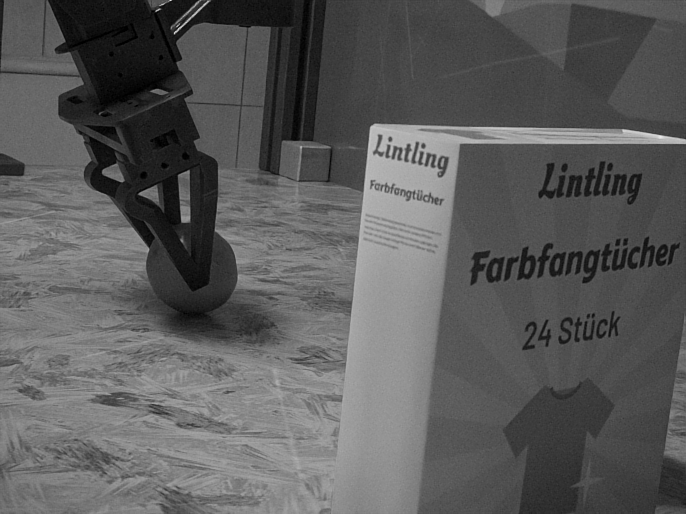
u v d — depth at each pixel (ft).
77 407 1.976
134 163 2.276
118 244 3.188
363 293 1.400
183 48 8.571
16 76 7.617
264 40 8.837
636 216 1.499
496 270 1.362
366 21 4.389
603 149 1.437
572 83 3.576
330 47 4.574
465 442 1.385
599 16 3.487
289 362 2.324
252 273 3.012
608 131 1.631
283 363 2.314
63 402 1.993
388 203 1.366
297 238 3.489
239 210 3.833
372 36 4.361
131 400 2.033
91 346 2.303
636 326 1.542
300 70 4.628
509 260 1.372
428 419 1.344
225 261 2.569
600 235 1.462
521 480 1.460
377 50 4.339
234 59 8.760
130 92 2.438
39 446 1.801
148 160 2.268
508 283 1.378
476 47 3.913
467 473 1.398
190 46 8.591
